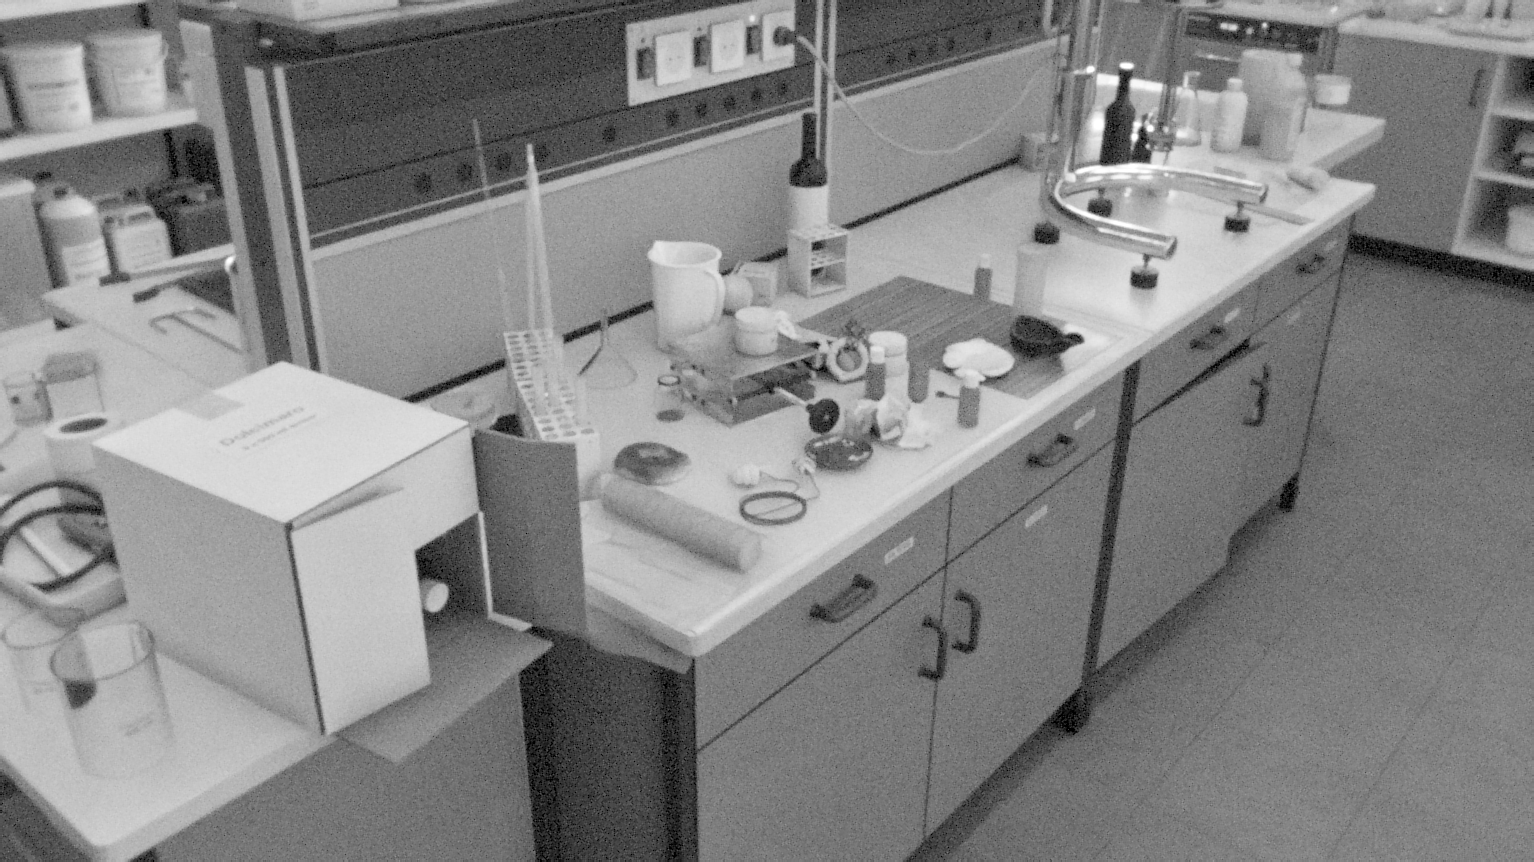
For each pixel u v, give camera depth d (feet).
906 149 8.777
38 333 14.002
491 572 5.070
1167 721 9.224
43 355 7.336
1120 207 9.937
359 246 6.303
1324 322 10.857
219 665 4.728
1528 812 8.461
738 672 5.547
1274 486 11.156
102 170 15.474
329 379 5.109
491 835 5.775
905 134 9.624
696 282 7.210
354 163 6.156
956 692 7.338
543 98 6.911
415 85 6.287
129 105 14.198
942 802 7.644
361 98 6.084
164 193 14.898
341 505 4.329
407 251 6.545
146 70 14.146
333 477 4.424
